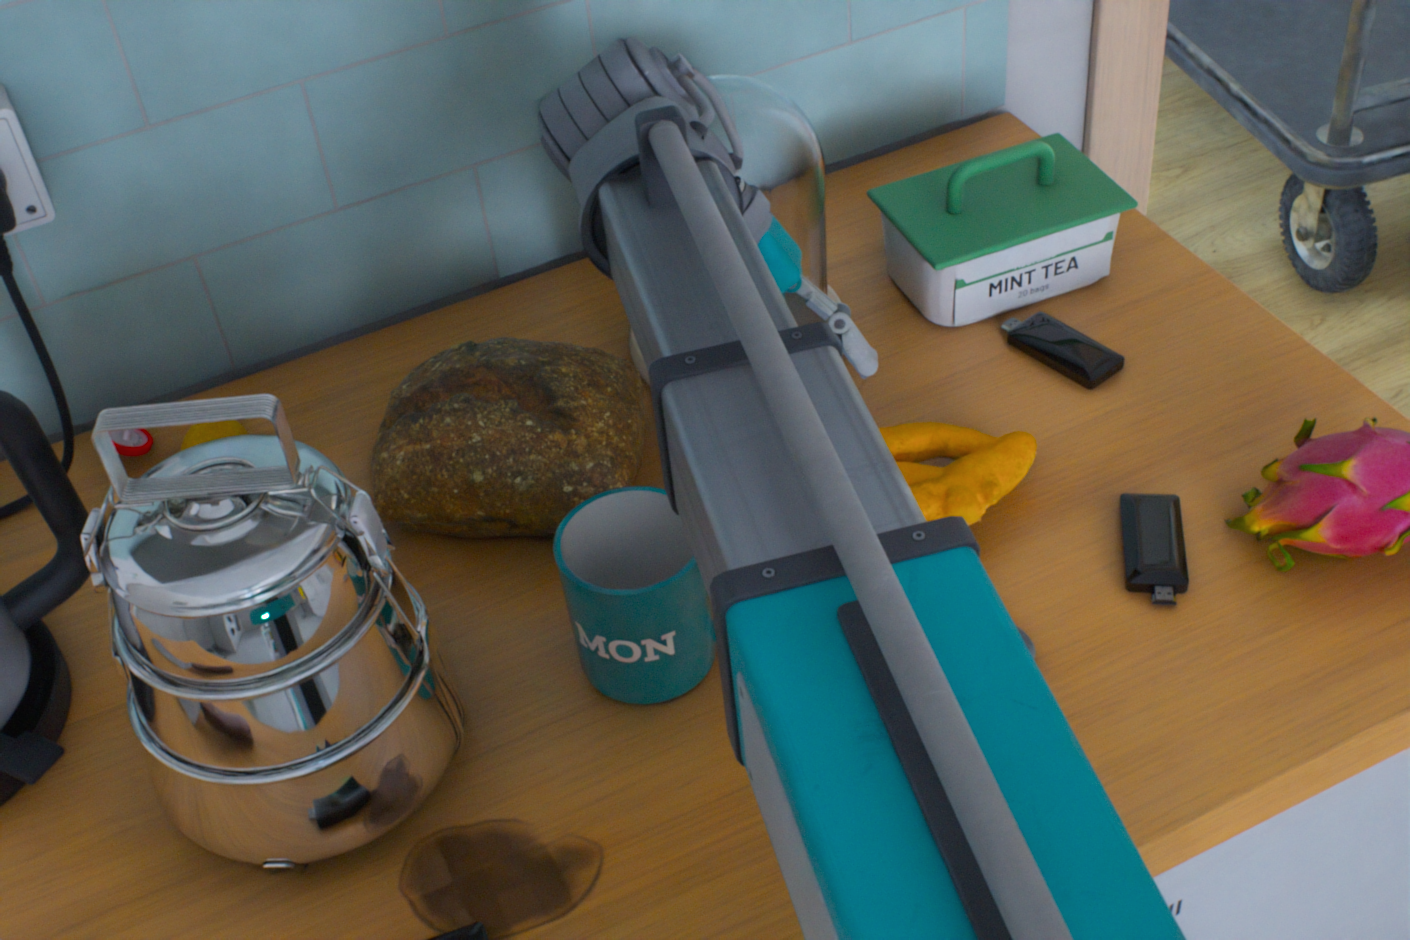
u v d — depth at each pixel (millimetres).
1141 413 1066
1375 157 2335
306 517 775
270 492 774
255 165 1096
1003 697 538
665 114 767
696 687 932
